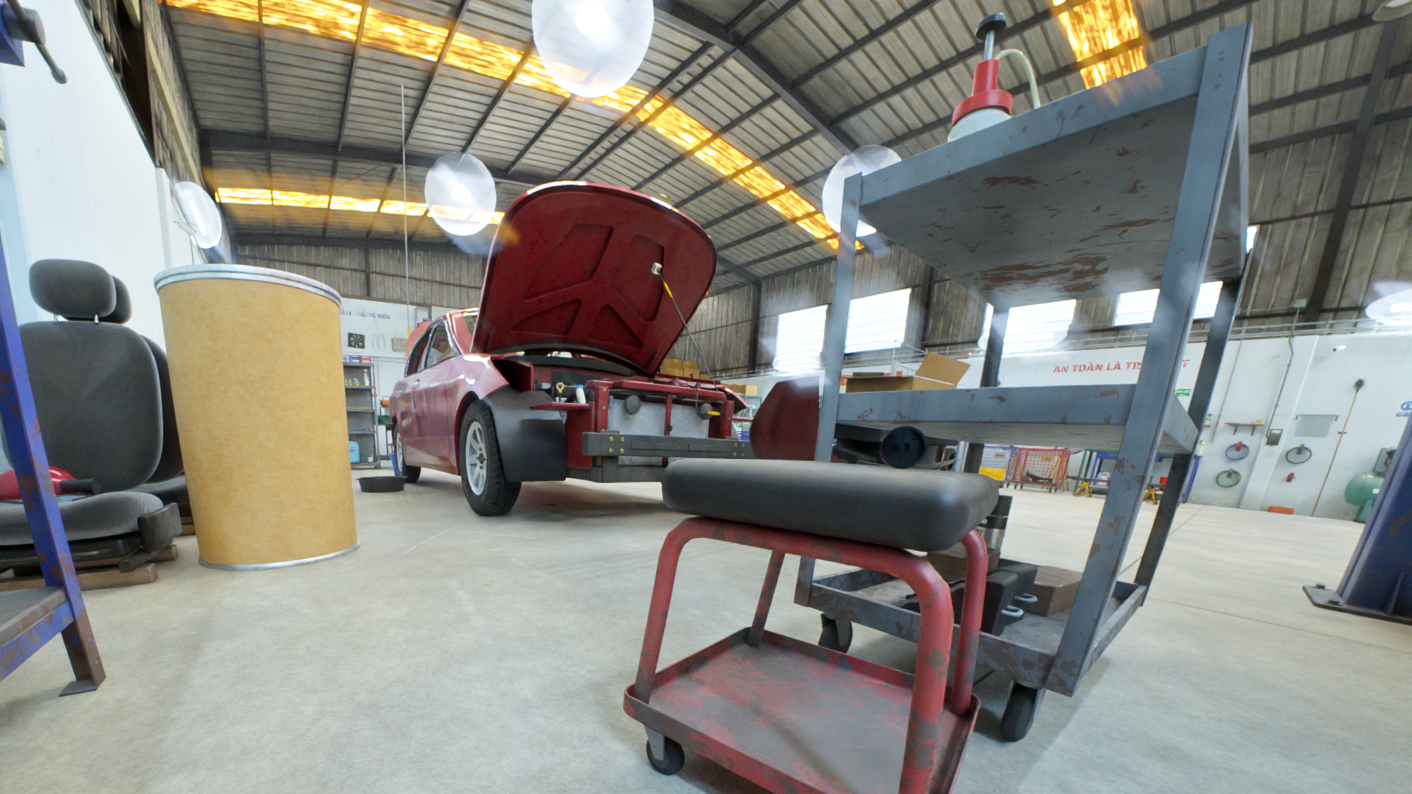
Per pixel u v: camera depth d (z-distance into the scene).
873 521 0.322
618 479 2.217
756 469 0.388
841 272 0.684
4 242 1.504
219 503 1.398
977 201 0.589
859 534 0.335
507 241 2.244
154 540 1.327
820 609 0.815
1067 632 0.512
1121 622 0.699
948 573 0.924
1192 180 0.364
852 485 0.331
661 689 0.625
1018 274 0.811
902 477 0.313
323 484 1.546
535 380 2.822
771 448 2.045
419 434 3.647
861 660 0.659
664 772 0.570
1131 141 0.426
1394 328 5.059
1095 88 0.408
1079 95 0.420
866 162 7.884
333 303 1.493
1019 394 0.524
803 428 1.876
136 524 1.269
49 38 1.825
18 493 1.134
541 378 2.987
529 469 2.326
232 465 1.366
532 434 2.303
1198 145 0.355
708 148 8.981
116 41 3.296
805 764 0.472
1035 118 0.455
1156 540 0.849
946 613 0.314
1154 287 0.777
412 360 4.393
